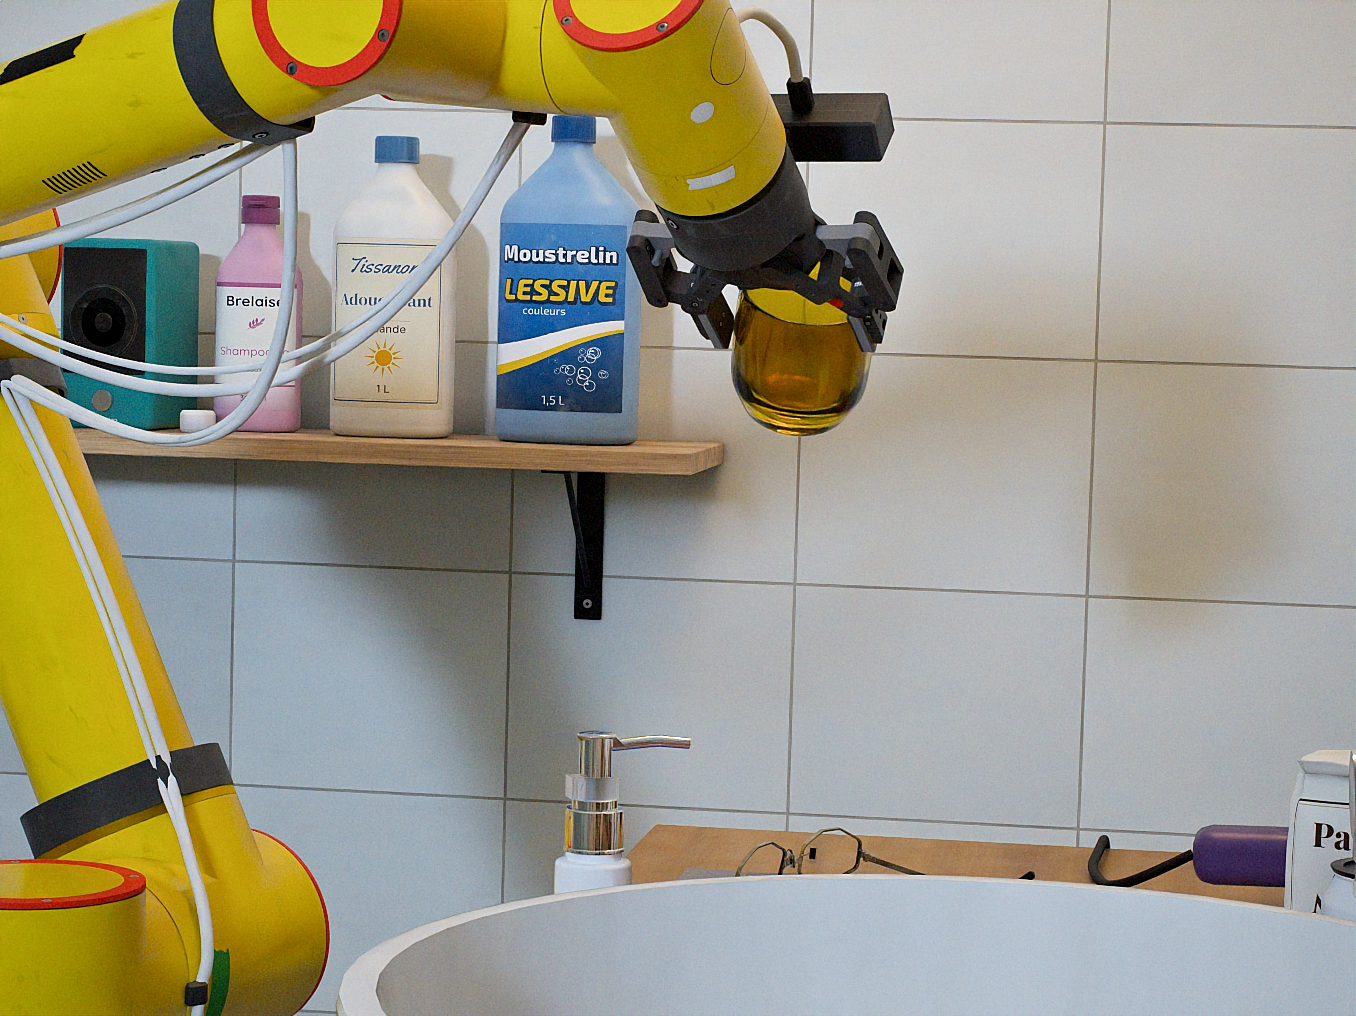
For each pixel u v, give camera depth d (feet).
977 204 8.577
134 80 4.830
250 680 8.982
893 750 8.713
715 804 8.800
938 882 3.776
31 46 8.954
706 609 8.767
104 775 5.468
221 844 5.483
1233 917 3.664
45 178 4.965
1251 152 8.457
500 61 4.939
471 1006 3.439
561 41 4.887
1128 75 8.493
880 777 8.724
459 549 8.863
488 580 8.856
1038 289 8.568
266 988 5.499
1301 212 8.447
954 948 3.769
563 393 8.324
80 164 4.933
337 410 8.471
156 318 8.458
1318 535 8.498
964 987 3.764
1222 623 8.553
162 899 5.284
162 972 5.190
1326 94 8.417
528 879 8.897
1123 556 8.581
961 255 8.593
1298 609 8.519
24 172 4.961
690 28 4.786
